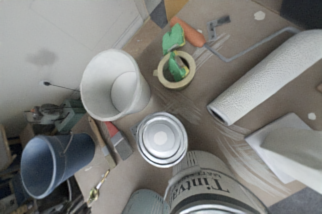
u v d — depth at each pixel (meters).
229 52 0.252
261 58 0.231
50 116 1.026
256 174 0.217
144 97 0.244
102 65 0.241
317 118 0.196
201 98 0.263
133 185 0.303
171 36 0.266
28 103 1.123
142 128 0.183
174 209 0.129
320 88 0.194
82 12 0.848
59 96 1.305
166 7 0.990
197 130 0.260
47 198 0.487
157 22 1.213
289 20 0.218
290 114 0.202
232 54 0.249
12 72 0.850
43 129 1.546
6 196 0.999
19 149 1.282
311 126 0.198
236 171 0.228
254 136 0.216
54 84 1.149
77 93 1.436
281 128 0.200
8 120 1.123
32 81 0.990
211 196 0.117
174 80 0.289
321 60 0.200
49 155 0.326
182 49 0.289
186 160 0.222
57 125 1.239
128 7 1.042
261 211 0.109
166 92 0.294
